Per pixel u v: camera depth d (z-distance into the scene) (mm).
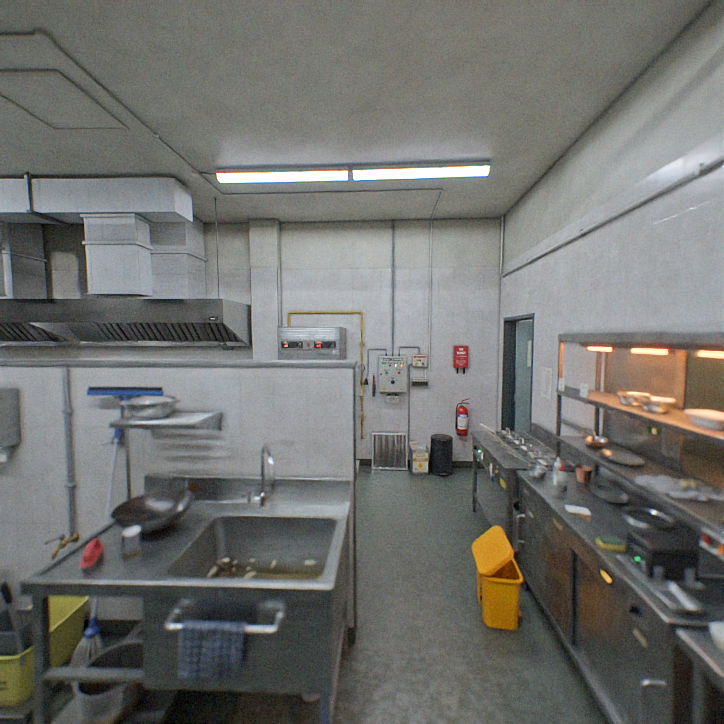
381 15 1852
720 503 1572
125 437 2127
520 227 4219
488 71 2232
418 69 2209
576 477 2487
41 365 2191
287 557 1996
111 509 2237
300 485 2134
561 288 3238
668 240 2047
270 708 1834
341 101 2495
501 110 2605
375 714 1803
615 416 2433
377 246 4985
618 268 2466
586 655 1885
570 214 3099
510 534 2759
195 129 2837
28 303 4355
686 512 1506
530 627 2330
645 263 2218
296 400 2126
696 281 1867
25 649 1853
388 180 3716
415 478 4723
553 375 3380
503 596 2290
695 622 1279
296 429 2137
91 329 4944
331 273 5046
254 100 2490
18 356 5393
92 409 2203
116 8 1837
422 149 3117
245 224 5073
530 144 3059
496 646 2187
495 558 2309
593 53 2115
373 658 2102
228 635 1365
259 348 5022
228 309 4363
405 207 4476
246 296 5138
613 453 2195
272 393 2131
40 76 2306
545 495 2253
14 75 2298
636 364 2233
